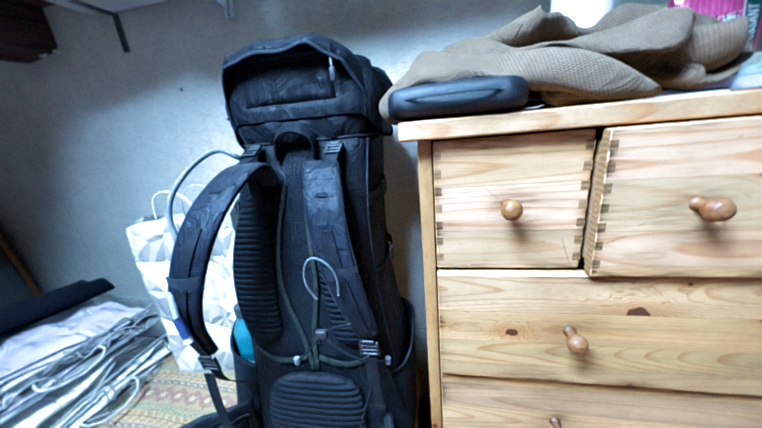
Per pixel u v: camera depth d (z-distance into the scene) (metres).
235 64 0.492
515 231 0.372
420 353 0.968
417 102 0.328
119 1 0.711
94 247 1.070
